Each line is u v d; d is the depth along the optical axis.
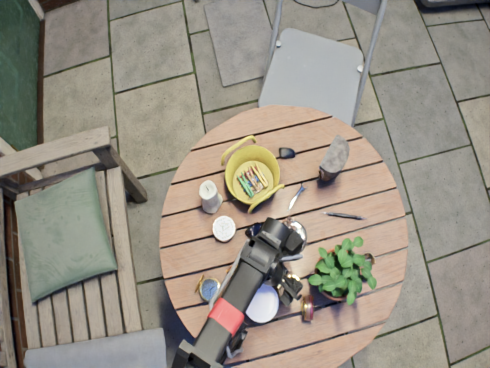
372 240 1.144
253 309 1.042
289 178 1.200
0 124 1.652
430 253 1.840
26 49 2.027
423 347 1.723
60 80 2.153
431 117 2.031
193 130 2.041
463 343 1.716
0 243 1.362
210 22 2.206
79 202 1.404
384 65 2.119
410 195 1.920
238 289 0.763
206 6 2.239
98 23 2.250
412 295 1.791
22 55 1.968
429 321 1.754
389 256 1.129
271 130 1.249
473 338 1.720
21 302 1.566
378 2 1.412
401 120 2.029
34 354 1.327
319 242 1.147
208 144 1.236
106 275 1.423
